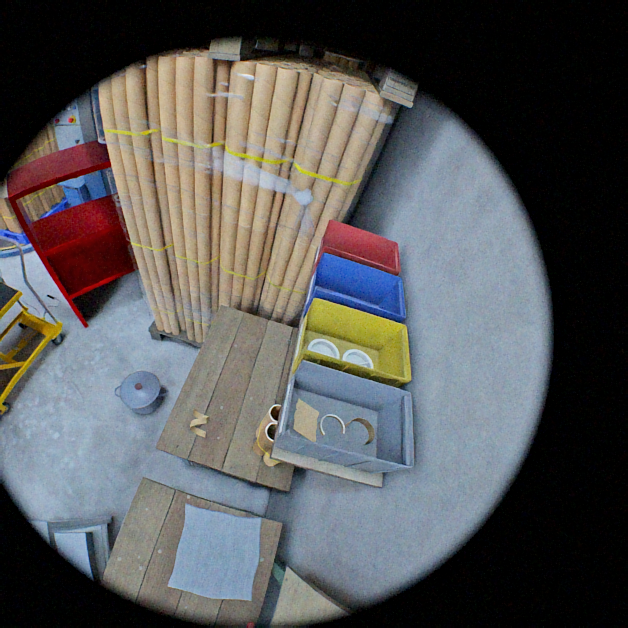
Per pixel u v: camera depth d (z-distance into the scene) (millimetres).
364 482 510
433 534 336
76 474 1480
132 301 2257
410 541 376
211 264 1355
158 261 1364
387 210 1041
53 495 1383
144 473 1558
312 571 664
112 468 1540
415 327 599
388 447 508
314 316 650
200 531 822
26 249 2360
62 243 1459
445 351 467
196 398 1077
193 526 827
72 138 1587
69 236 1499
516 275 334
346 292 786
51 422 1617
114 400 1776
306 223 974
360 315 608
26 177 1157
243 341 1262
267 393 1135
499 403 313
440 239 584
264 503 1567
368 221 1299
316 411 576
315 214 934
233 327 1299
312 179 843
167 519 827
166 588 706
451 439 382
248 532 841
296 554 828
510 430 279
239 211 1038
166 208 1158
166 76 667
